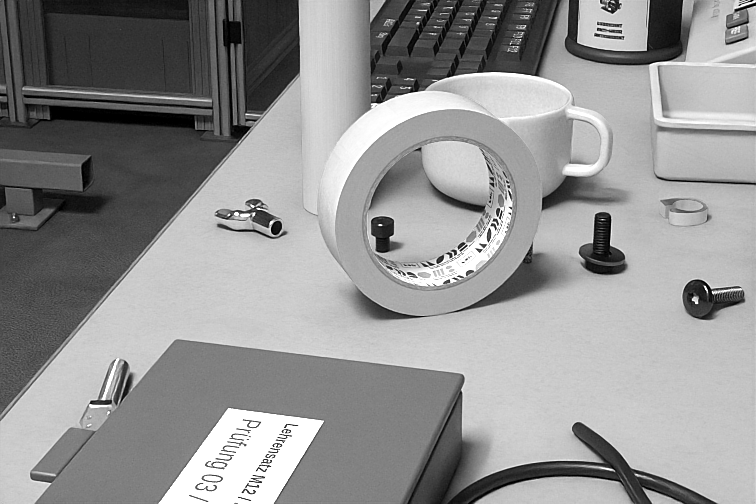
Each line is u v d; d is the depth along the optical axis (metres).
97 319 0.819
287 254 0.893
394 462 0.612
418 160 1.028
